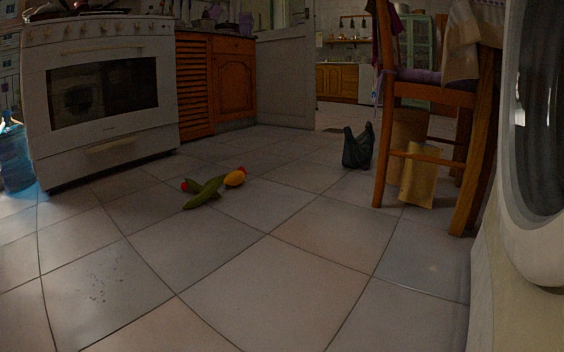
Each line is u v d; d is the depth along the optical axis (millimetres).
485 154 552
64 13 746
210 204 864
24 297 319
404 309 405
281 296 474
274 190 976
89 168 1002
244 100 2116
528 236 145
